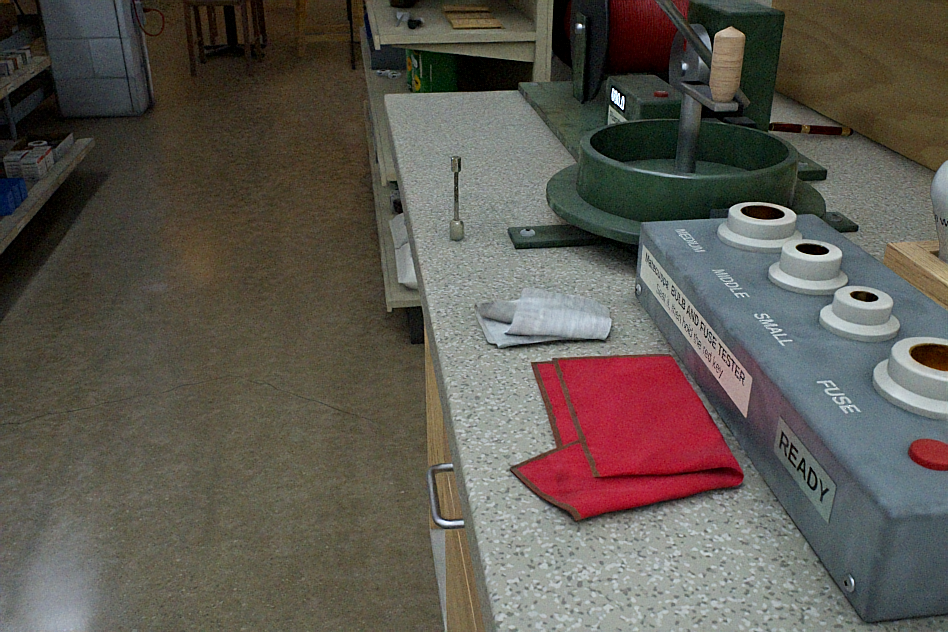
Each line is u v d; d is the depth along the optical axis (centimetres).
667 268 62.8
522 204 90.4
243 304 278.7
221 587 169.2
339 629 160.0
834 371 48.0
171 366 244.0
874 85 110.7
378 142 257.9
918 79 102.1
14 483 197.7
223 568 173.8
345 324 266.6
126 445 210.7
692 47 93.8
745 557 44.2
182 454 207.5
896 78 106.2
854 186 95.7
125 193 373.1
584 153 78.2
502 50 224.4
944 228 67.7
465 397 57.5
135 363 245.5
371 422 219.6
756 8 97.5
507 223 85.6
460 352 62.8
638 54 118.7
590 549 44.7
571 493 48.0
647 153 88.5
